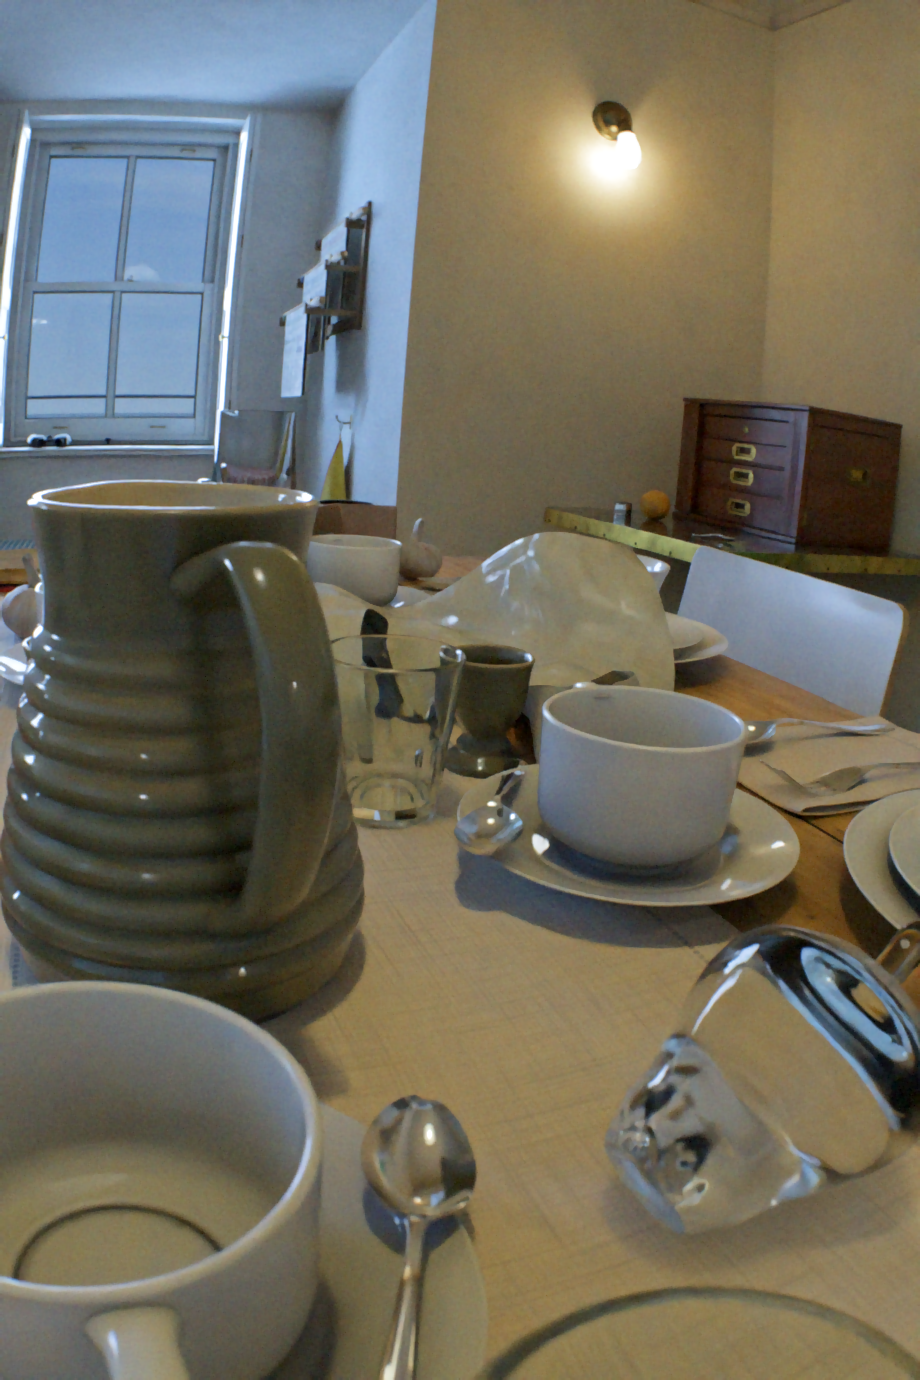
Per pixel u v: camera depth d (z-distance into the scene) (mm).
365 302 2607
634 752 373
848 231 2199
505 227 2240
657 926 377
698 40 2255
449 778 525
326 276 2668
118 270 3212
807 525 1992
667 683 671
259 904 248
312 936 289
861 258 2170
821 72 2171
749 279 2524
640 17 2178
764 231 2499
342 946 315
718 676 791
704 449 2278
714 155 2377
